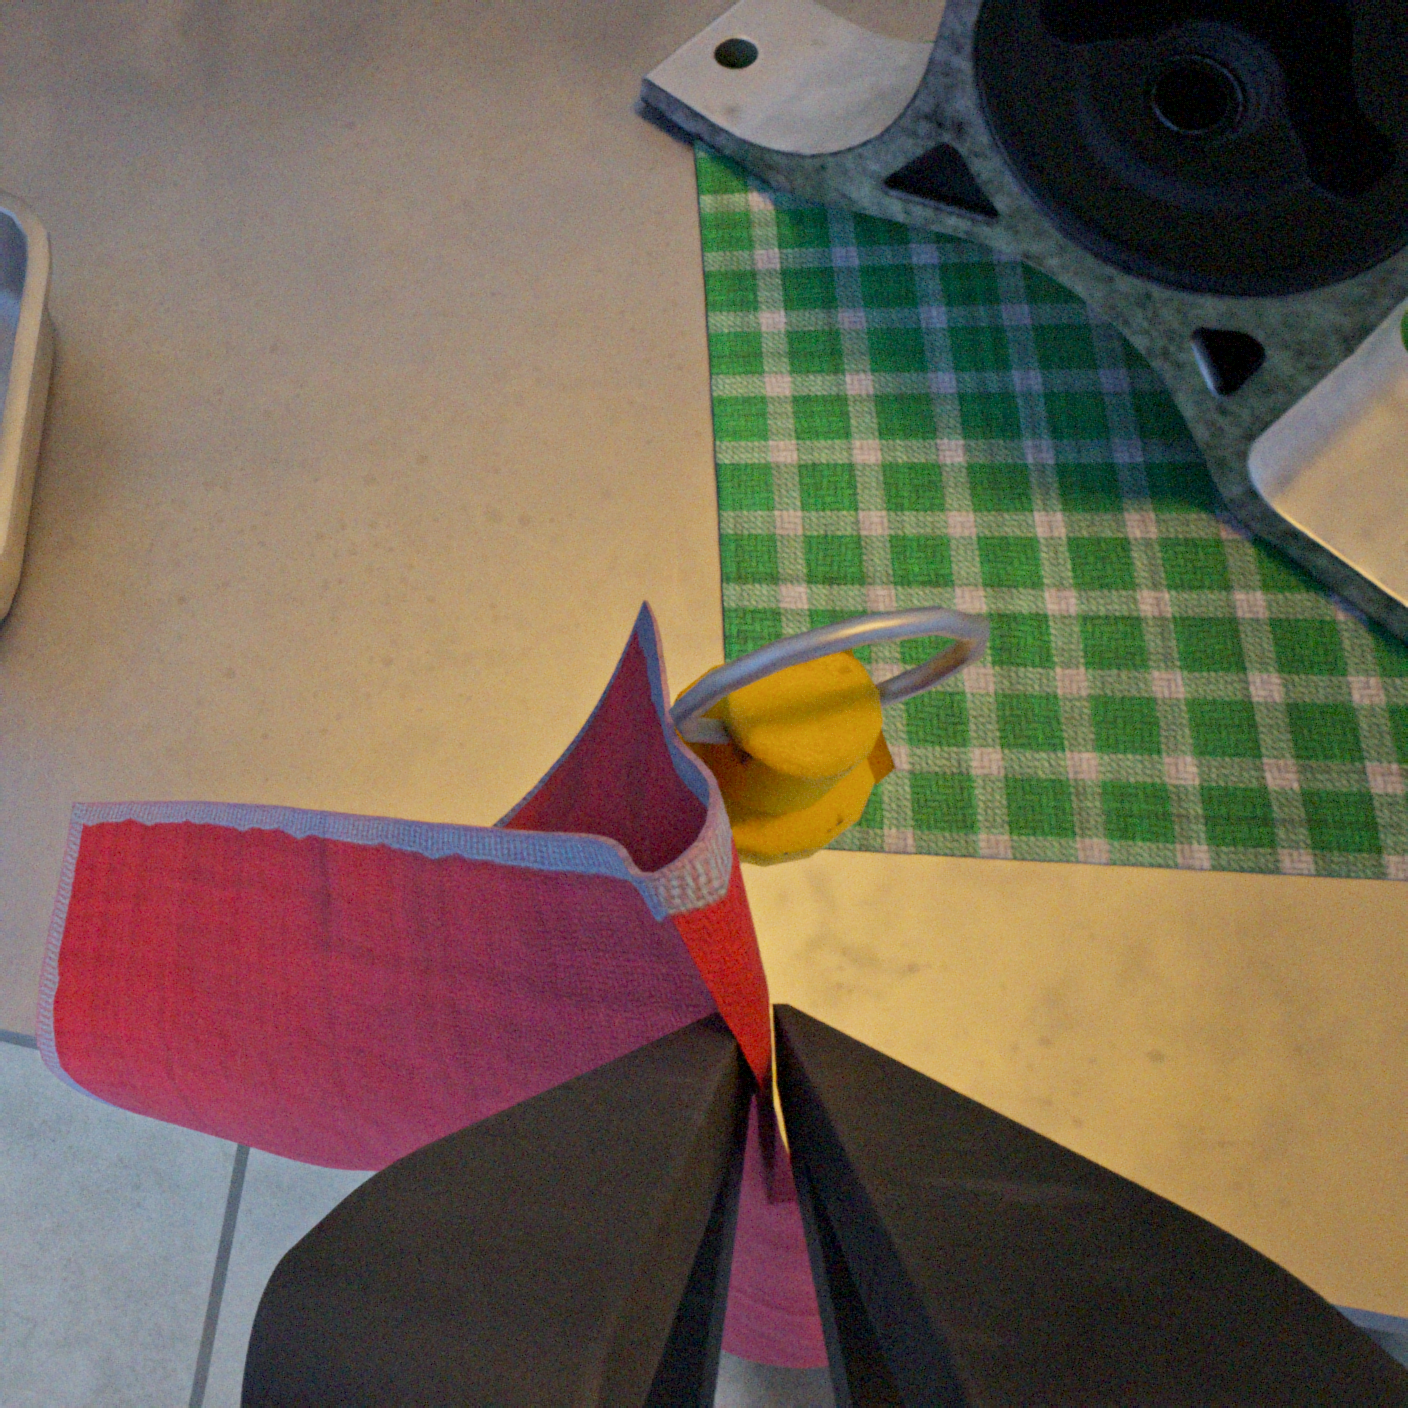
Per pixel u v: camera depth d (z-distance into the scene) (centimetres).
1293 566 23.8
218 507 31.8
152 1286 106.1
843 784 15.2
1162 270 22.4
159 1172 109.4
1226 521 24.5
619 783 17.9
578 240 31.5
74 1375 105.2
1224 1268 5.9
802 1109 10.2
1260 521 23.8
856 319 28.4
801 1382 89.8
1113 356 26.3
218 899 24.6
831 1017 23.7
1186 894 22.6
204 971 24.8
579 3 34.2
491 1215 7.6
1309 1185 20.4
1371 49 16.9
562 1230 7.3
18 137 38.5
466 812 27.3
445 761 27.8
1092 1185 7.1
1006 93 22.8
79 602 32.0
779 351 28.7
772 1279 15.1
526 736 27.5
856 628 11.7
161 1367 103.5
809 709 13.9
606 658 27.6
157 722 30.2
